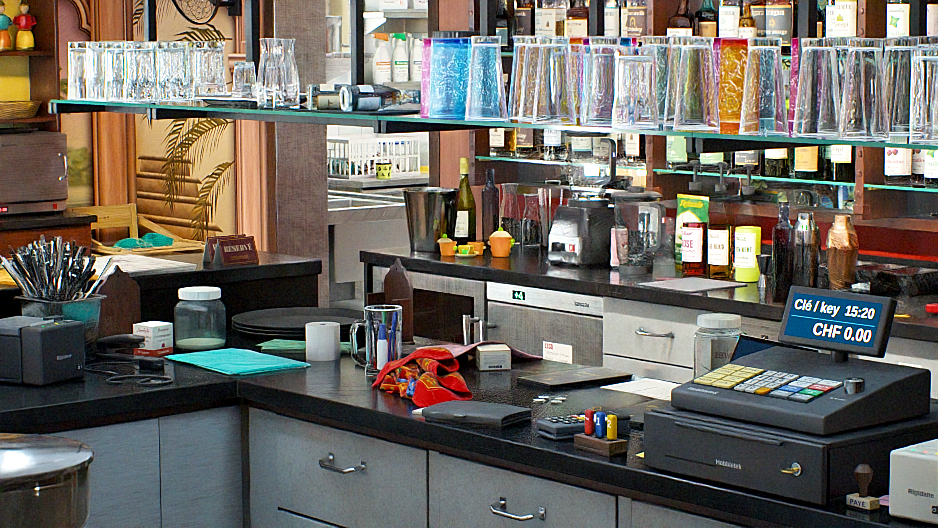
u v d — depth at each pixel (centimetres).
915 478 327.9
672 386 452.2
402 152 1125.5
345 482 441.7
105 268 484.3
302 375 469.3
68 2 922.0
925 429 355.4
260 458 466.1
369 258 718.2
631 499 376.6
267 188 872.4
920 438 354.7
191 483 463.0
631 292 622.1
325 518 448.2
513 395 443.2
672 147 662.1
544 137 710.5
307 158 876.4
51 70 893.6
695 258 644.9
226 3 875.6
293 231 875.0
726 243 636.1
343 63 908.0
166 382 458.8
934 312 557.5
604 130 377.3
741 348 420.1
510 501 401.4
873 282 585.5
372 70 1132.9
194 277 529.7
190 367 480.8
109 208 925.8
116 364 485.4
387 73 1116.5
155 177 939.7
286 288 550.7
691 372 608.3
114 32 938.2
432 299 737.2
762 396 357.2
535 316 661.3
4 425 428.4
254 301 544.5
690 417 363.2
